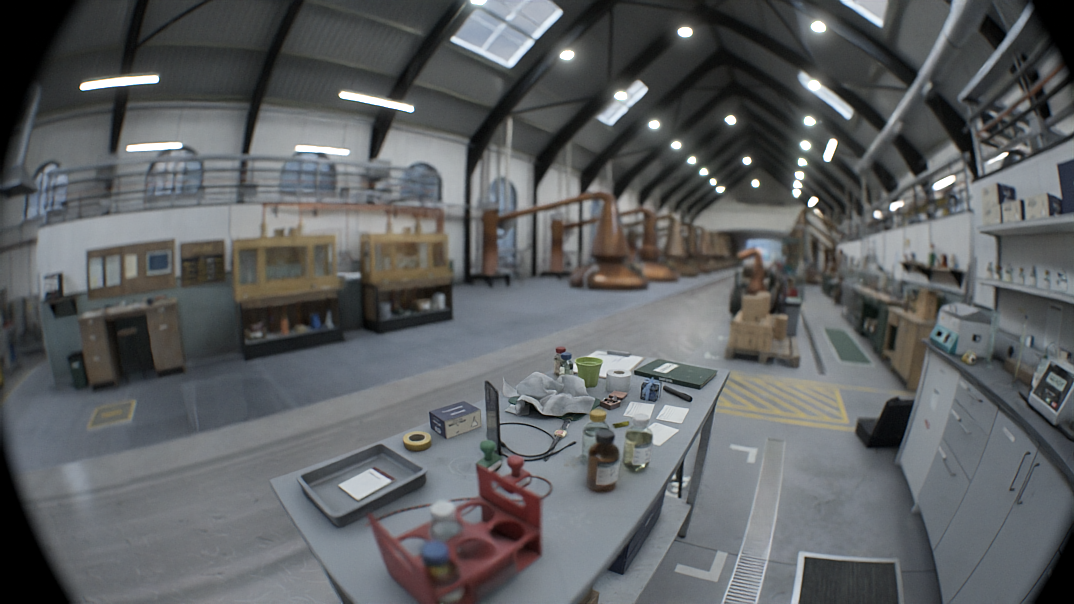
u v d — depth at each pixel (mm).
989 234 1043
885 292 4629
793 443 2182
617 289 11429
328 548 420
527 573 438
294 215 4508
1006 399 512
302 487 543
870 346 4529
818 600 844
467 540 435
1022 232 676
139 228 2411
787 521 1410
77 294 1553
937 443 1080
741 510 1585
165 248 2811
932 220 2987
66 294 1364
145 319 2615
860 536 1109
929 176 2994
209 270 3442
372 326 5491
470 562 448
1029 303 663
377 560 423
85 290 1684
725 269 27912
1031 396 383
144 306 2312
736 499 1688
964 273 2153
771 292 6199
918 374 2576
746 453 2157
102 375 1699
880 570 833
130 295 2385
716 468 2029
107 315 1798
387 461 704
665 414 988
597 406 1057
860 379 3217
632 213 15440
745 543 1331
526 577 430
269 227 4193
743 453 2162
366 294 5495
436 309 6455
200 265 3313
